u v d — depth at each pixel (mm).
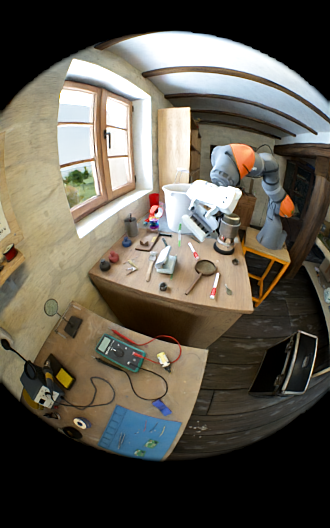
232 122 1459
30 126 114
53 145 249
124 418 127
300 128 579
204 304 443
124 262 622
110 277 543
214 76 364
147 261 629
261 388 395
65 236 430
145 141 940
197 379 262
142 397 209
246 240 1010
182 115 789
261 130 1370
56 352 266
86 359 286
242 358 788
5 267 152
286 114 487
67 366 238
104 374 257
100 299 691
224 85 469
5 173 119
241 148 334
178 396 216
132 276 553
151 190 1194
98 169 697
